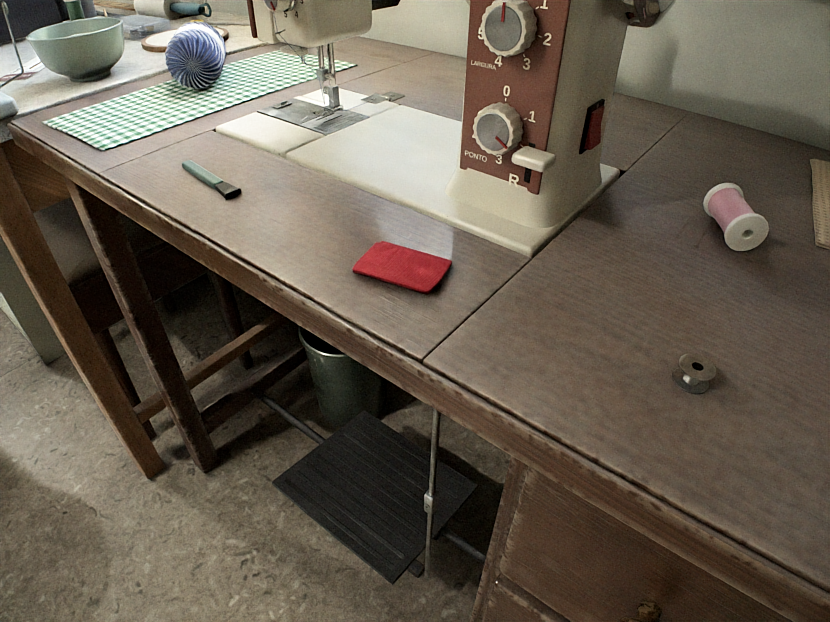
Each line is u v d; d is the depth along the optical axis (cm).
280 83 66.7
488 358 29.5
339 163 47.6
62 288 76.0
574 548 31.9
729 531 21.6
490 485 107.5
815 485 23.2
